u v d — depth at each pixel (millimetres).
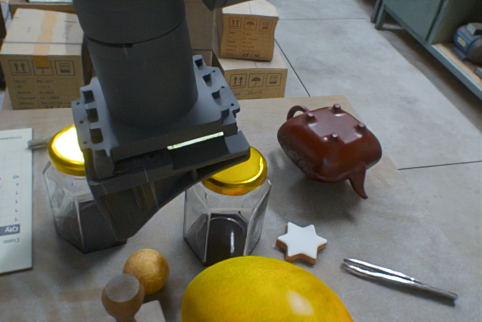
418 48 2862
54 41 1686
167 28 242
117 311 336
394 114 2279
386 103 2346
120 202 312
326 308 309
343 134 511
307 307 303
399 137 2139
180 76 266
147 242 467
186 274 444
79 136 282
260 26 1824
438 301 455
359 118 678
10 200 485
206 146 298
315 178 504
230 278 329
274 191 543
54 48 1650
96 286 424
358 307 440
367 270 473
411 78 2569
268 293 310
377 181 578
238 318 302
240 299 311
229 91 308
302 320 295
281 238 479
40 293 413
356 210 536
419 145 2110
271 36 1861
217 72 323
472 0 2400
